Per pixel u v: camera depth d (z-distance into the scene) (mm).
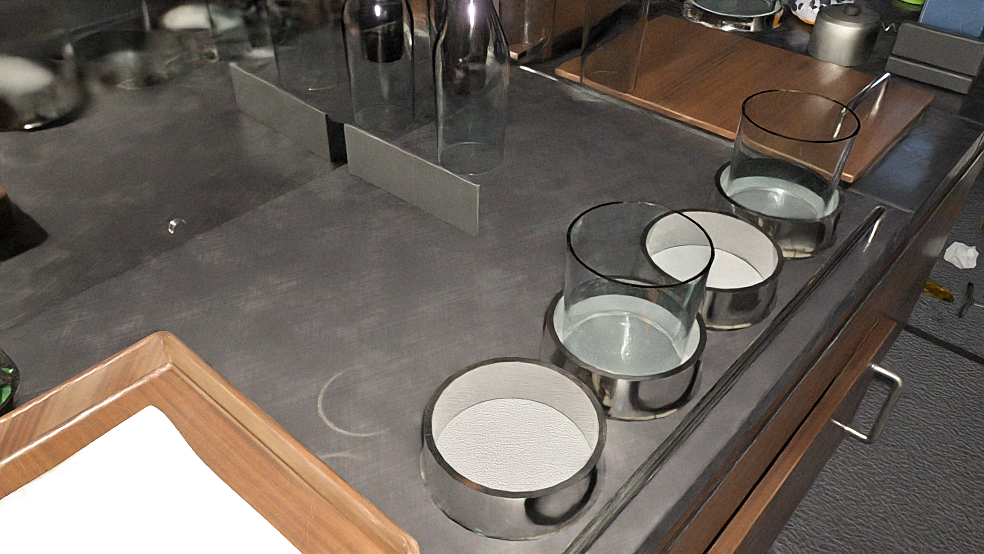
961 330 1249
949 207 978
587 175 648
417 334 494
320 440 427
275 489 396
